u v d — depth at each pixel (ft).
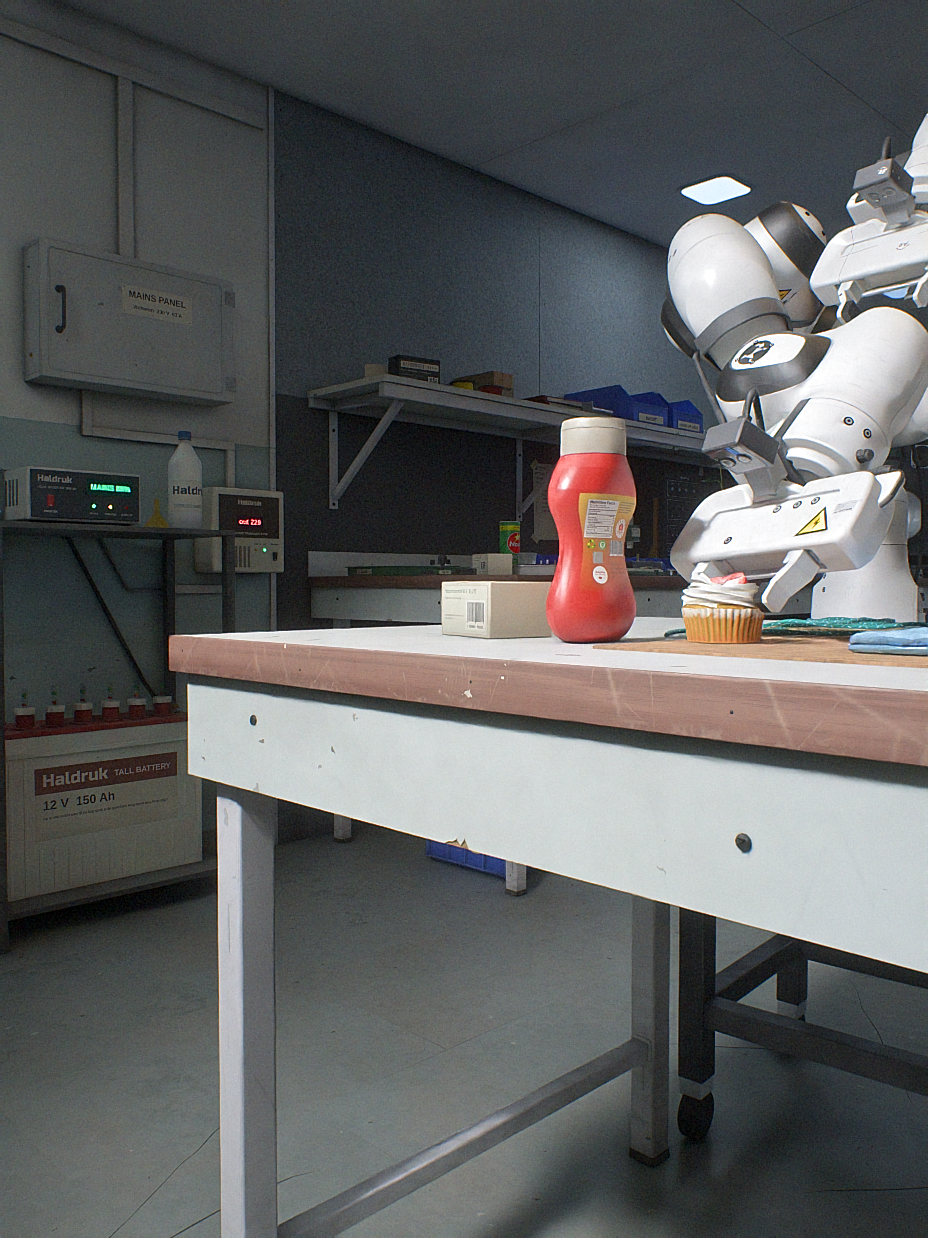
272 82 9.829
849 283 3.546
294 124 10.136
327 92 10.033
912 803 1.508
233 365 9.708
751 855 1.704
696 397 15.338
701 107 10.347
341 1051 5.673
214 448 9.538
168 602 9.124
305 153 10.237
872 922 1.556
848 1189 4.369
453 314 11.737
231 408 9.703
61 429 8.554
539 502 12.858
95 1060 5.559
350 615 9.933
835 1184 4.406
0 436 8.205
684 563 2.841
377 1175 3.510
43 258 8.054
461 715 2.205
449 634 3.061
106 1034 5.881
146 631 9.137
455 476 11.815
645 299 14.370
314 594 10.357
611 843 1.917
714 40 9.062
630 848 1.885
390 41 9.084
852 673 1.766
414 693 2.256
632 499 2.700
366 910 8.129
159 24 8.797
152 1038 5.831
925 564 15.173
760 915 1.694
